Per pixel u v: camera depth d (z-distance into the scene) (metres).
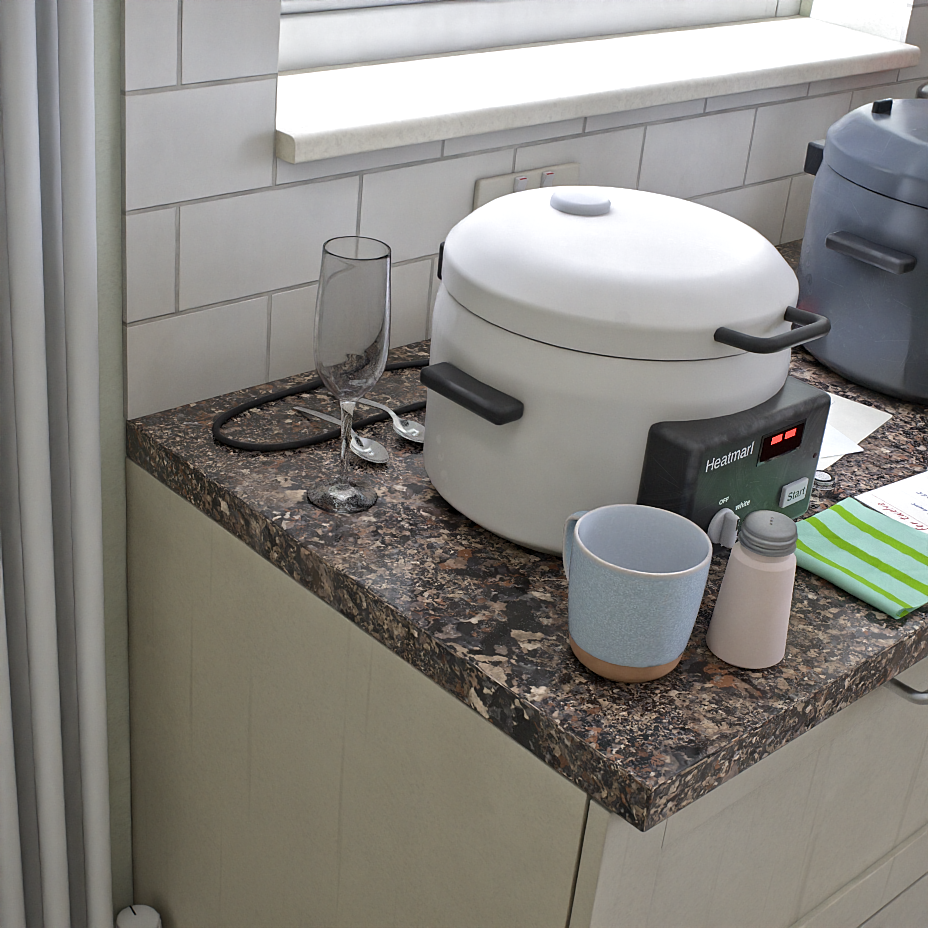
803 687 1.069
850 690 1.107
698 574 1.009
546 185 1.571
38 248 1.110
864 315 1.493
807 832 1.258
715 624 1.083
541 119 1.507
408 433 1.361
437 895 1.166
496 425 1.142
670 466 1.100
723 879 1.178
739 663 1.074
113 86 1.206
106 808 1.389
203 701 1.368
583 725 1.007
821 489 1.326
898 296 1.463
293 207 1.372
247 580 1.256
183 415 1.357
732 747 1.010
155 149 1.247
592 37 1.793
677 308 1.084
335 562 1.161
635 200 1.248
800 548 1.226
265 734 1.300
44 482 1.196
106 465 1.353
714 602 1.159
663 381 1.095
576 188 1.229
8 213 1.093
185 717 1.402
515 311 1.101
